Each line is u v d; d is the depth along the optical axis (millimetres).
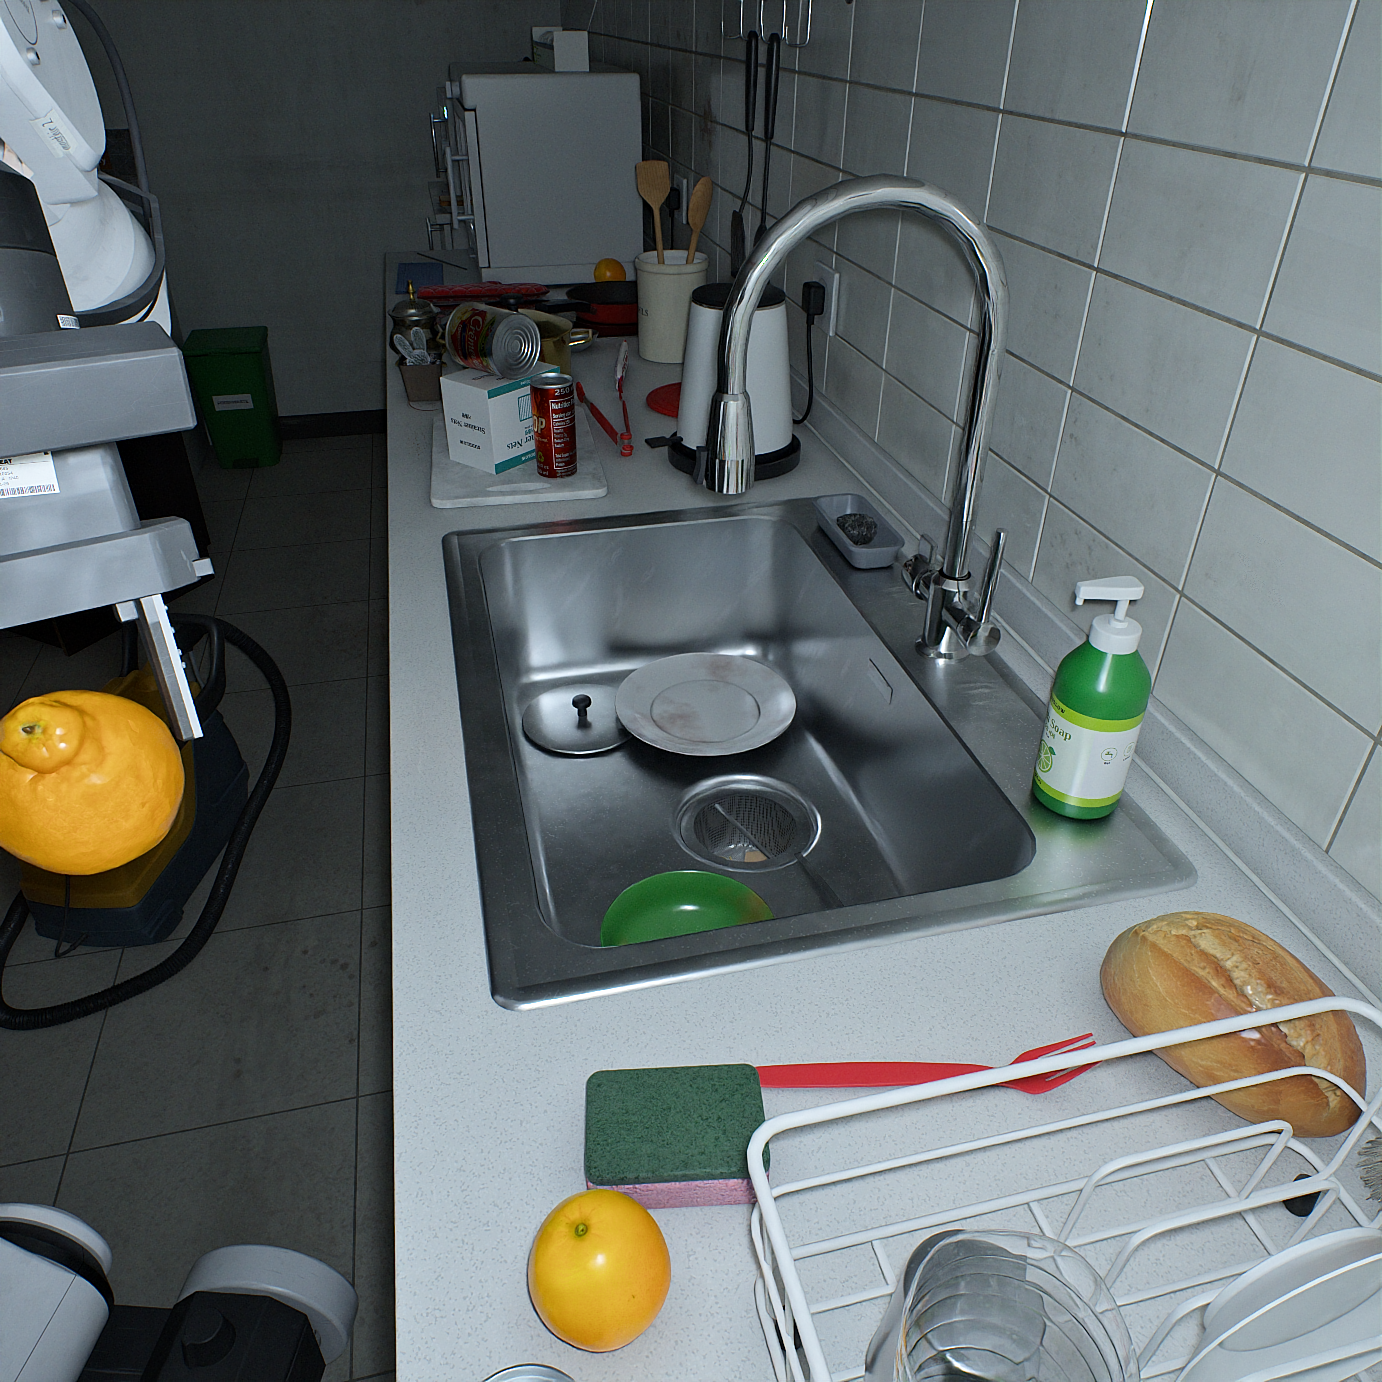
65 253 461
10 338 314
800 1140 582
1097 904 735
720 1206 550
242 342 3480
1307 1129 566
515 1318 503
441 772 855
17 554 364
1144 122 796
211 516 3333
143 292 517
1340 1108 561
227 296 3607
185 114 3304
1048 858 771
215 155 3381
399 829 797
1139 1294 491
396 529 1242
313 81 3337
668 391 1658
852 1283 518
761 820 1166
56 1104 1571
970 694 952
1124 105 815
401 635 1037
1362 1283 424
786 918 719
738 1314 505
